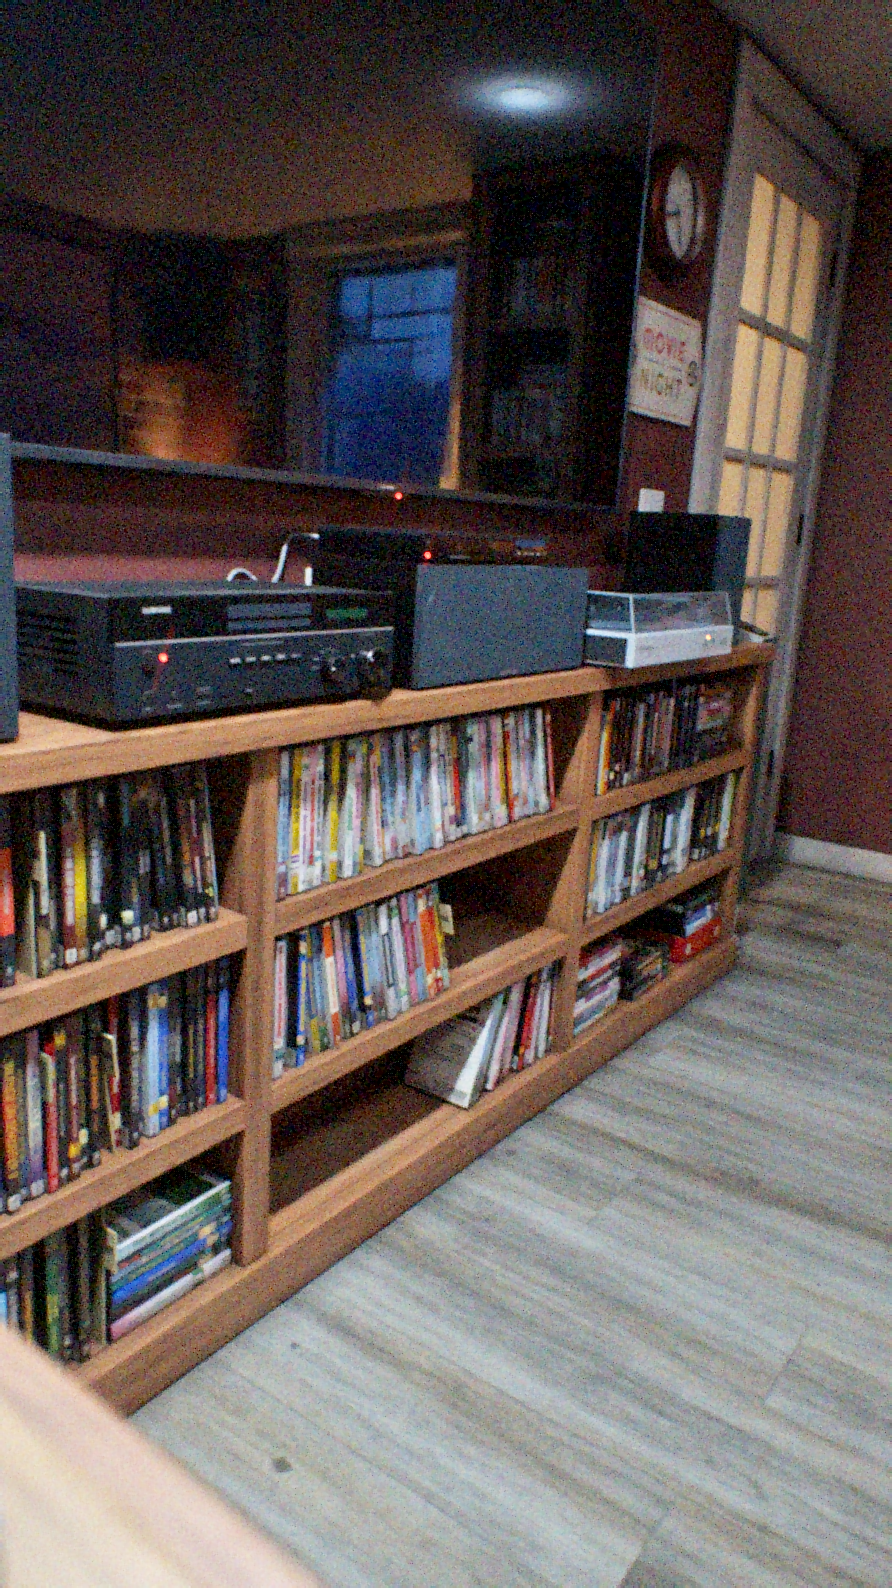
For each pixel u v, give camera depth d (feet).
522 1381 4.492
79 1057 3.821
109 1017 3.934
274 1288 4.787
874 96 9.370
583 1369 4.575
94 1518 0.737
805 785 11.973
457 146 5.610
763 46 8.552
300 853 4.534
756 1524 3.895
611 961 7.239
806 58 8.719
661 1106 6.741
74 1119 3.819
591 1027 7.115
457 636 5.074
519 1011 6.376
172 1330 4.307
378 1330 4.731
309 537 5.583
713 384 8.917
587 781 6.369
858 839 11.730
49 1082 3.650
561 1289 5.054
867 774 11.570
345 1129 5.751
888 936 9.967
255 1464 4.026
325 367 5.142
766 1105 6.825
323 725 4.359
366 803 4.886
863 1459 4.201
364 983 5.055
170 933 4.064
